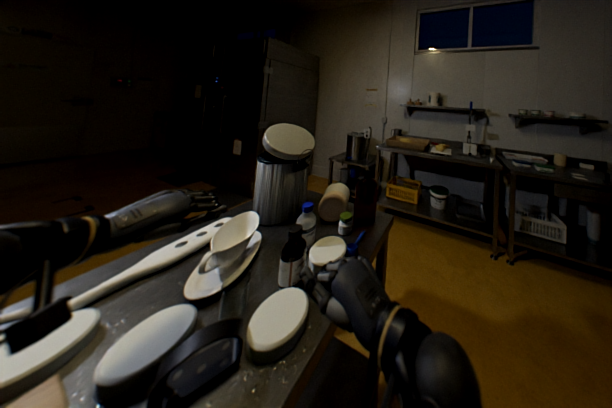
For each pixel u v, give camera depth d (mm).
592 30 2013
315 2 3212
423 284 1359
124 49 3802
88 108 3449
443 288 1339
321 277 291
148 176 2762
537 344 1048
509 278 1458
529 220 1693
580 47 2041
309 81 3087
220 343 338
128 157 3469
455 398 169
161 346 316
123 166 3055
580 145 1989
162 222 295
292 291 421
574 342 1069
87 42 3419
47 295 189
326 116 3254
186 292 410
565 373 936
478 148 2284
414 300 1242
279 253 555
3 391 266
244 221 583
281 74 2586
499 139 2268
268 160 687
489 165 1685
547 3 2178
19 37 2842
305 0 3170
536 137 2134
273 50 2456
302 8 3452
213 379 296
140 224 277
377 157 2111
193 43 4789
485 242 1845
